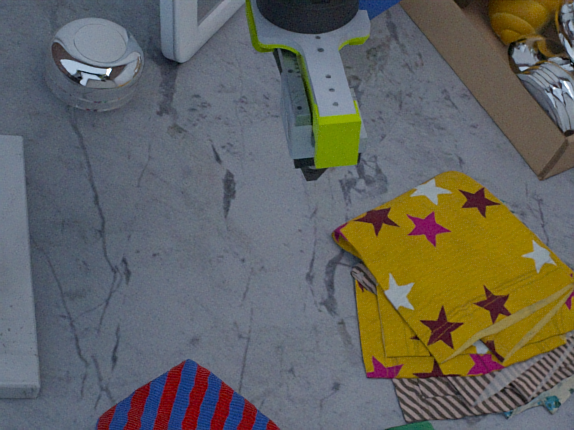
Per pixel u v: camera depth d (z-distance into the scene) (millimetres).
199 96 930
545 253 901
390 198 931
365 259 864
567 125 963
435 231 891
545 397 854
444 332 844
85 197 837
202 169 887
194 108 920
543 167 993
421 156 971
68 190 835
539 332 871
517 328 864
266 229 873
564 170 1013
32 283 761
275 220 881
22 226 783
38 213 815
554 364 866
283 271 855
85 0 953
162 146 887
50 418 727
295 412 789
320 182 917
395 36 1050
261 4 622
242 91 948
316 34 619
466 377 837
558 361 870
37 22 921
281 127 938
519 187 988
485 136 1011
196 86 935
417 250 876
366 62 1017
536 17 1065
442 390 829
